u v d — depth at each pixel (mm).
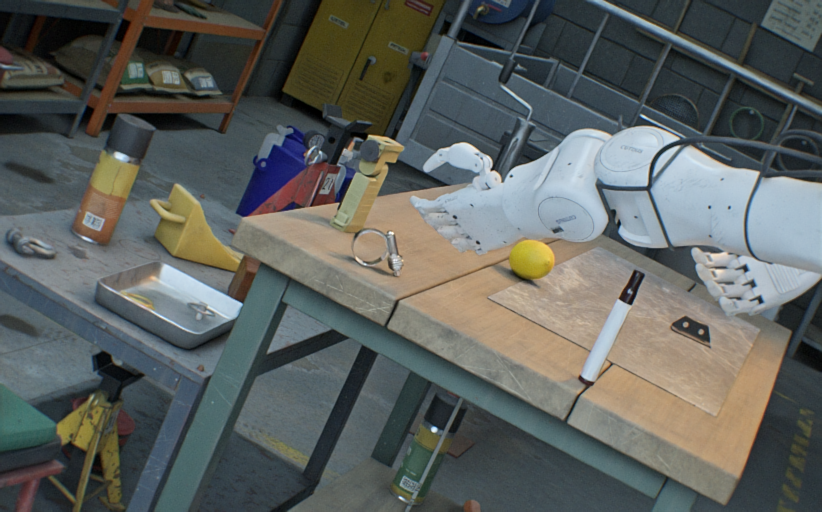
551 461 4241
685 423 1737
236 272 2466
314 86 7994
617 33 8031
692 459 1624
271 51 7852
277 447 3442
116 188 2382
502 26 7630
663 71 7982
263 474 2900
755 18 7826
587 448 1695
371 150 1872
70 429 2383
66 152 5111
